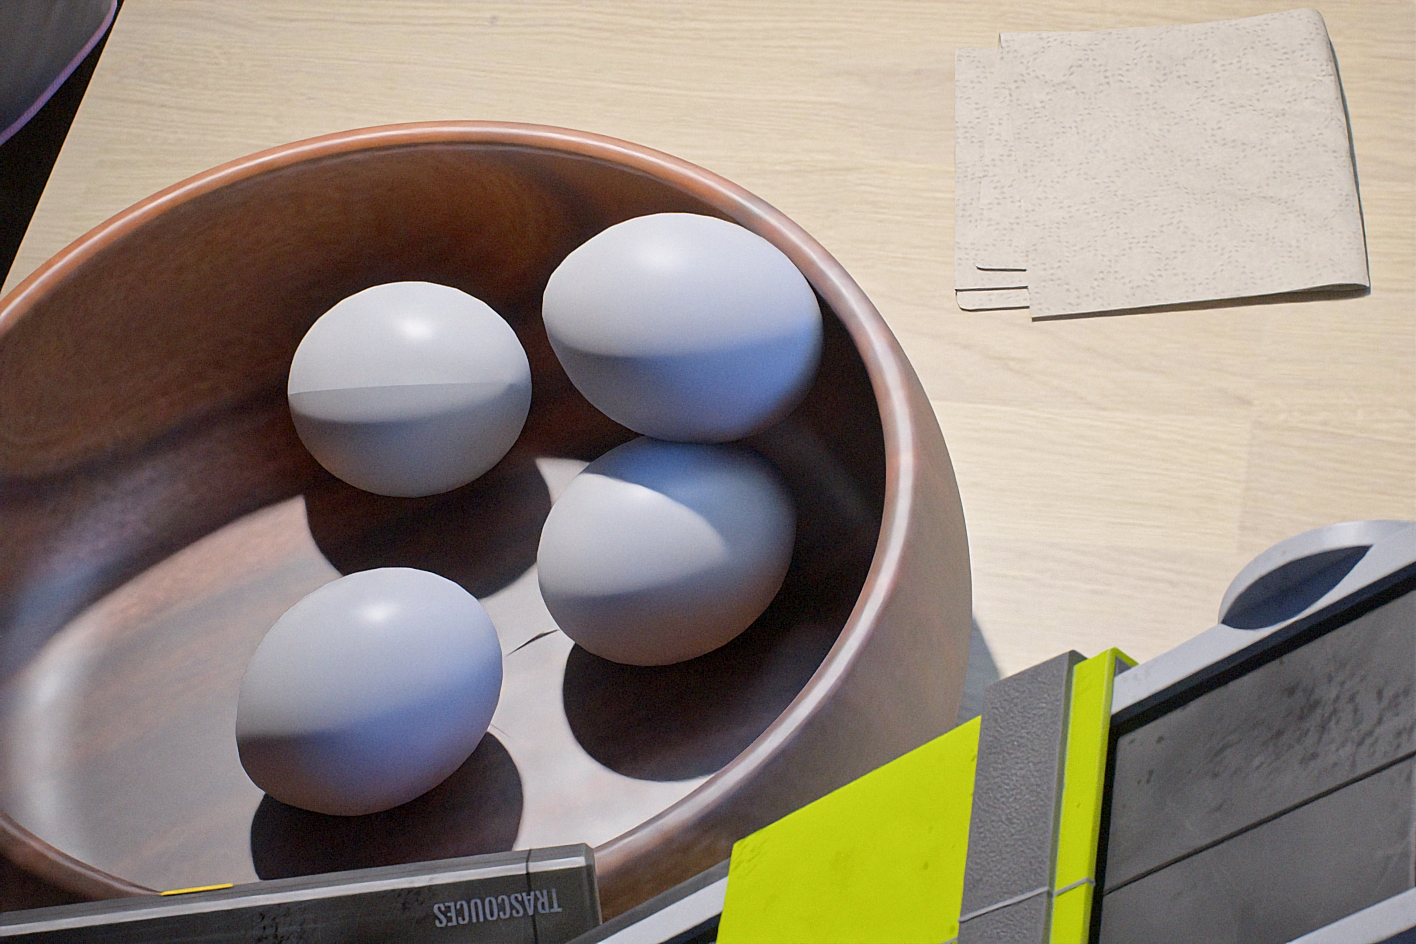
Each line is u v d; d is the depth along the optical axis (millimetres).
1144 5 1225
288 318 1120
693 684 1039
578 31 1248
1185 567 1061
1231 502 1076
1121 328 1127
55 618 1079
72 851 1024
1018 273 1145
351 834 1018
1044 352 1124
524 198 1090
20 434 1075
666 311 992
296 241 1100
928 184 1179
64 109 2126
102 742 1050
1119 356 1120
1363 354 1109
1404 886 418
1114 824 467
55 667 1069
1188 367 1114
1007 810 476
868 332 996
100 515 1099
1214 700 465
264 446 1117
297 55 1256
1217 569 1060
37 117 2136
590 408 1113
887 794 505
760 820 906
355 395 1054
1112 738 478
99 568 1091
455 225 1105
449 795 1023
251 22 1271
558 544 1012
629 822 1009
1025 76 1198
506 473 1100
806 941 501
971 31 1226
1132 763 471
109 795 1037
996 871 471
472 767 1028
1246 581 464
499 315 1125
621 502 1006
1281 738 450
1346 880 426
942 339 1133
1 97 1233
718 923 527
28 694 1061
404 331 1053
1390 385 1099
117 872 1018
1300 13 1193
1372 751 435
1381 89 1185
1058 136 1181
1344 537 456
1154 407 1104
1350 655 449
